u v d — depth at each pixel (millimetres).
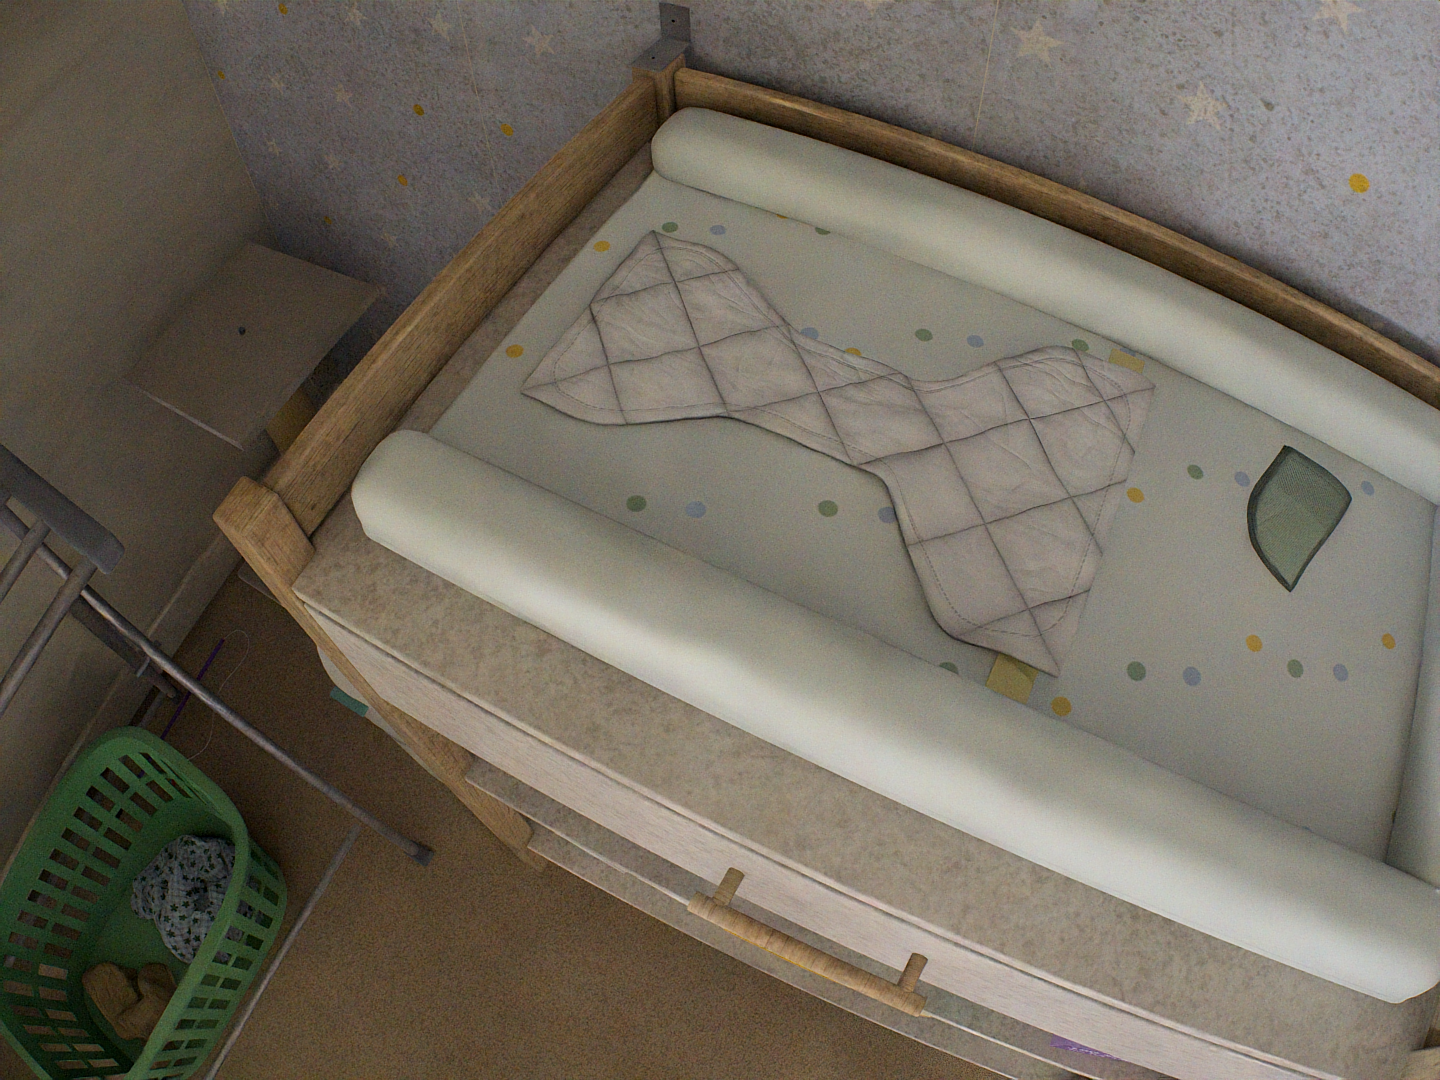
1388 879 429
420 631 588
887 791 513
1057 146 698
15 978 1087
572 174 729
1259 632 552
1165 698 534
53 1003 1148
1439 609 533
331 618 614
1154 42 576
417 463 570
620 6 778
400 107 1025
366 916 1345
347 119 1086
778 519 597
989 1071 1222
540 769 642
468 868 1387
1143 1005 466
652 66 762
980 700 494
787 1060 1244
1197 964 475
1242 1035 450
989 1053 1115
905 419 621
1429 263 576
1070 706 534
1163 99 611
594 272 704
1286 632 551
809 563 582
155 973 1252
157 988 1214
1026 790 469
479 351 697
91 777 1222
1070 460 608
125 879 1334
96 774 1230
